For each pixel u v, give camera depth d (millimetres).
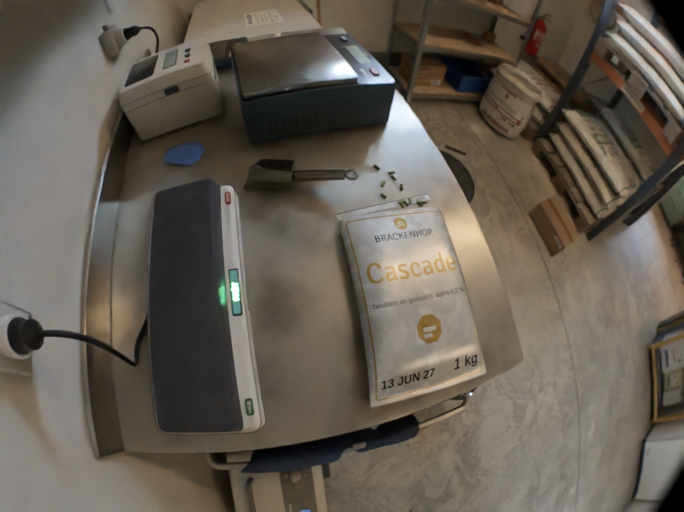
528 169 1547
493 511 768
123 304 426
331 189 481
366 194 473
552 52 1419
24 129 247
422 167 492
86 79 398
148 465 395
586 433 795
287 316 404
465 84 1633
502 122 1559
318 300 410
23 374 192
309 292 415
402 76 1786
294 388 364
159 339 327
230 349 337
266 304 413
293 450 411
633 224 1286
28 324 179
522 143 1653
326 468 849
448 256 381
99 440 283
